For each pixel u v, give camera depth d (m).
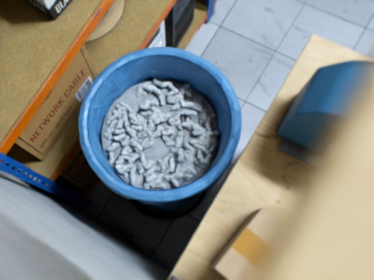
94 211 1.755
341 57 0.874
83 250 0.683
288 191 0.812
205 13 1.836
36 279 0.349
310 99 0.699
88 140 0.997
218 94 1.008
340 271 0.065
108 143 1.118
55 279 0.389
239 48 1.863
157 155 1.083
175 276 0.801
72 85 1.116
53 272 0.410
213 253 0.802
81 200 1.621
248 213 0.812
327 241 0.067
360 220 0.067
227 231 0.809
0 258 0.341
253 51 1.846
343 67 0.673
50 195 1.435
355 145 0.071
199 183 0.914
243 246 0.712
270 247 0.077
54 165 1.213
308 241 0.067
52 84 0.910
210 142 1.053
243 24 1.895
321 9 1.849
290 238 0.069
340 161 0.071
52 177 1.217
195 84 1.084
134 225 1.707
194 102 1.096
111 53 1.293
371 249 0.066
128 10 1.330
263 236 0.712
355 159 0.070
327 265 0.066
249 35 1.873
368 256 0.065
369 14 1.802
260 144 0.849
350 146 0.071
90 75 1.181
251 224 0.721
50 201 1.196
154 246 1.667
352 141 0.071
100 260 0.697
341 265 0.066
